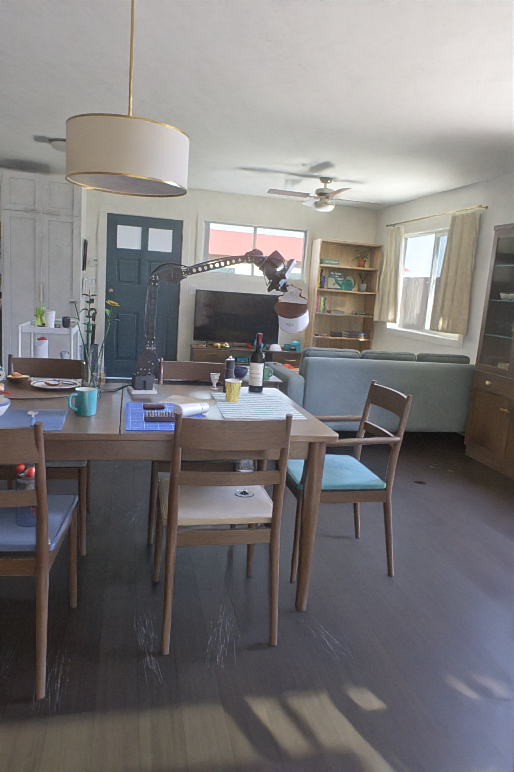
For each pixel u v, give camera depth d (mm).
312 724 1643
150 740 1542
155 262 6918
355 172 5275
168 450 1969
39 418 1972
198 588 2332
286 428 1860
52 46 2876
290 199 7102
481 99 3168
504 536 3094
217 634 2034
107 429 1900
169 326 7098
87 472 2895
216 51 2787
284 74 3017
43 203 5914
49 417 1996
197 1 2309
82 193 6042
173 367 3024
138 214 6738
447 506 3486
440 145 4156
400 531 3057
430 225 6082
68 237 6041
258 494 2178
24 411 2055
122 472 3661
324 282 7145
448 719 1703
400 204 6809
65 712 1619
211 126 4107
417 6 2219
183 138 2061
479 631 2174
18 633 1956
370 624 2167
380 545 2866
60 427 1877
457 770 1519
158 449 1960
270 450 2058
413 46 2571
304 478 2139
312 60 2809
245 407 2398
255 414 2278
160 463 2635
